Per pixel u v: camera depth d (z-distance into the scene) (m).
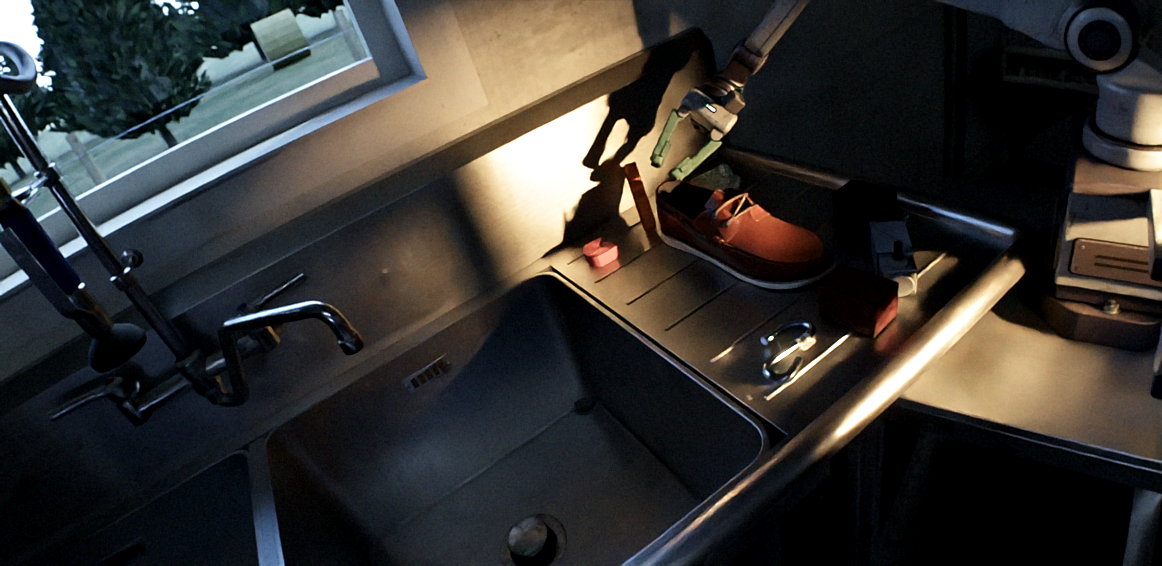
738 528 0.519
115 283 0.685
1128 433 0.530
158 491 0.815
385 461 0.982
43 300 0.719
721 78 0.893
